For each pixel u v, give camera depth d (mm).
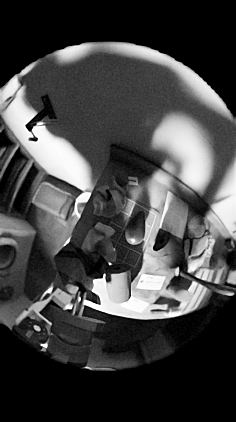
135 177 372
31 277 920
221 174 128
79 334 63
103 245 274
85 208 347
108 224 330
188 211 338
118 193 284
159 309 213
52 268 985
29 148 660
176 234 316
